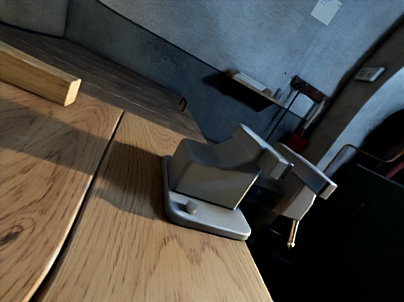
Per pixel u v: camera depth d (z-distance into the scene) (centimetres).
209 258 24.4
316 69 154.5
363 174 133.0
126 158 34.7
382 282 113.8
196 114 152.7
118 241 20.6
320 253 138.4
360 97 150.0
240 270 25.0
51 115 35.0
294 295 143.9
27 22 90.8
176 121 77.3
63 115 36.9
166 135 53.4
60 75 38.4
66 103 40.0
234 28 133.2
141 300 16.9
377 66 149.9
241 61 142.7
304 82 151.7
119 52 127.5
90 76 74.2
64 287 15.5
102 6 116.8
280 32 139.1
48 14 101.4
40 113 33.9
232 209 33.3
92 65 90.9
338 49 151.2
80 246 18.3
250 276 24.9
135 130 46.6
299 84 155.3
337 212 138.2
